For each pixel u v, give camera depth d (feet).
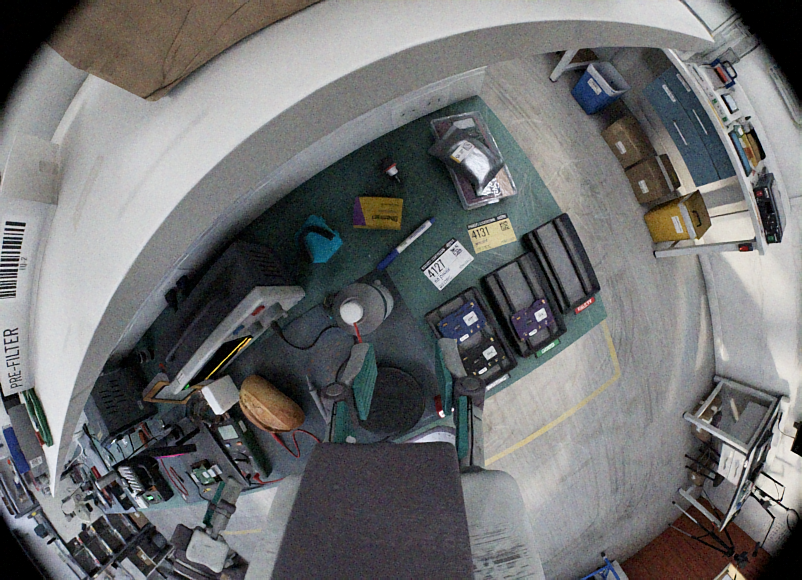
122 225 0.184
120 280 0.192
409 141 1.428
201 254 1.410
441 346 0.491
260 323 1.258
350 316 0.904
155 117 0.169
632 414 3.992
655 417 3.967
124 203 0.181
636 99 2.984
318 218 1.445
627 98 3.163
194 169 0.174
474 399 0.360
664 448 4.023
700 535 2.787
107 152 0.177
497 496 0.170
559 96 3.479
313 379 1.591
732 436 2.226
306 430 1.633
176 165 0.174
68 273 0.200
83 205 0.187
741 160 1.020
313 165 1.350
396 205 1.405
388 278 1.508
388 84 0.198
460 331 1.479
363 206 1.413
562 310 1.397
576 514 4.290
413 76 0.199
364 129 1.265
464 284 1.496
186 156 0.173
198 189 0.186
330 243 1.444
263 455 1.683
